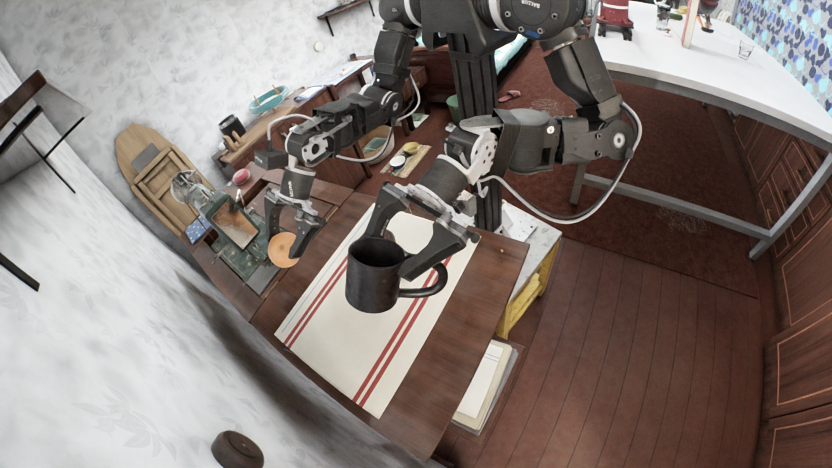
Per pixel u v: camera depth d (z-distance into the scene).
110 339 0.232
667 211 1.305
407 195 0.389
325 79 1.651
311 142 0.433
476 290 0.510
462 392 0.401
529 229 0.897
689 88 0.719
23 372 0.072
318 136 0.427
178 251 1.248
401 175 1.977
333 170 1.704
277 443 0.361
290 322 0.546
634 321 1.024
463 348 0.447
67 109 0.223
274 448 0.339
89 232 0.395
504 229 0.854
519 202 1.594
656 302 1.040
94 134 0.724
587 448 0.774
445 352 0.450
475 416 0.605
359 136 0.537
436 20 0.406
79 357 0.154
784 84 0.592
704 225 1.179
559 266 1.292
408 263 0.331
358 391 0.432
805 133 0.464
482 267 0.538
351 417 0.844
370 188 1.971
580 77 0.320
